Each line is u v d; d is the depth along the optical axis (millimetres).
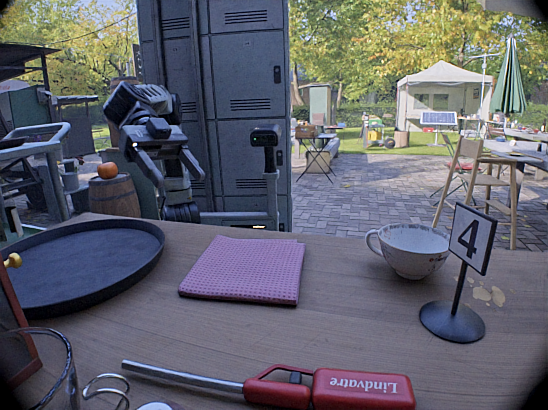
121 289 363
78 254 460
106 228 569
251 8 941
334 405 199
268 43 972
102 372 243
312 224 2888
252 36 969
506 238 2357
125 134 470
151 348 275
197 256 461
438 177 4602
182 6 952
